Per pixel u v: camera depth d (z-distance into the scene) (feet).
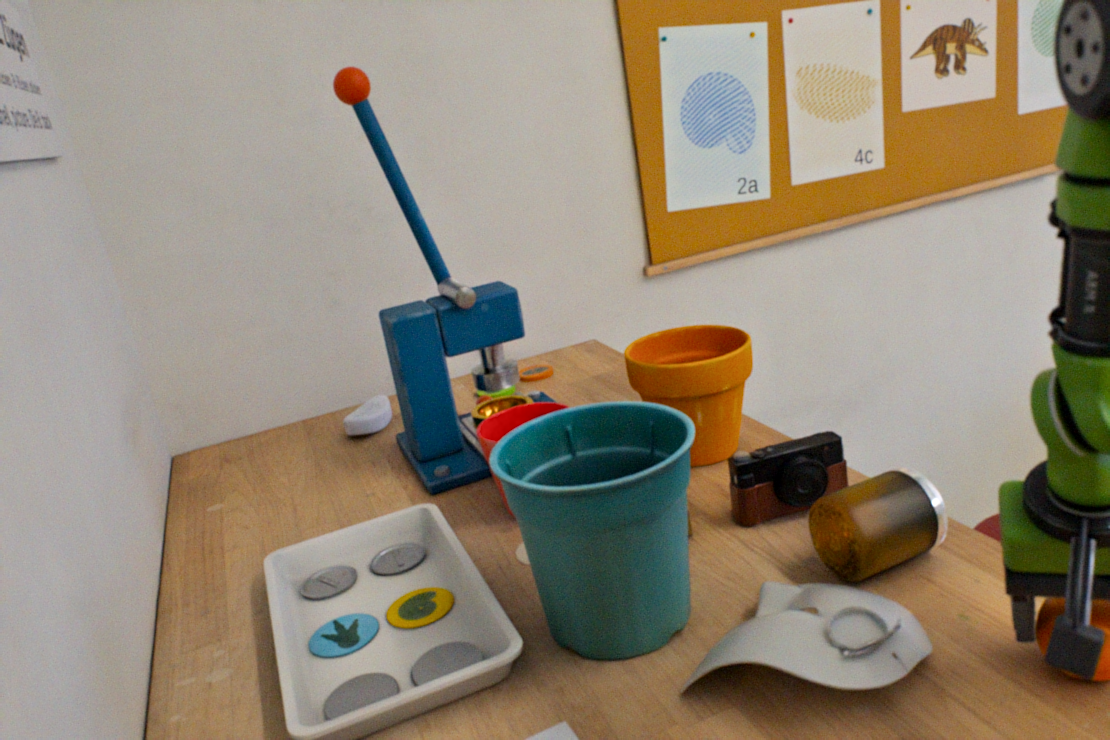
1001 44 5.638
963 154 5.716
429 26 4.358
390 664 2.383
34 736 1.550
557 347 4.989
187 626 2.767
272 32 4.105
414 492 3.441
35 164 2.939
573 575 2.174
